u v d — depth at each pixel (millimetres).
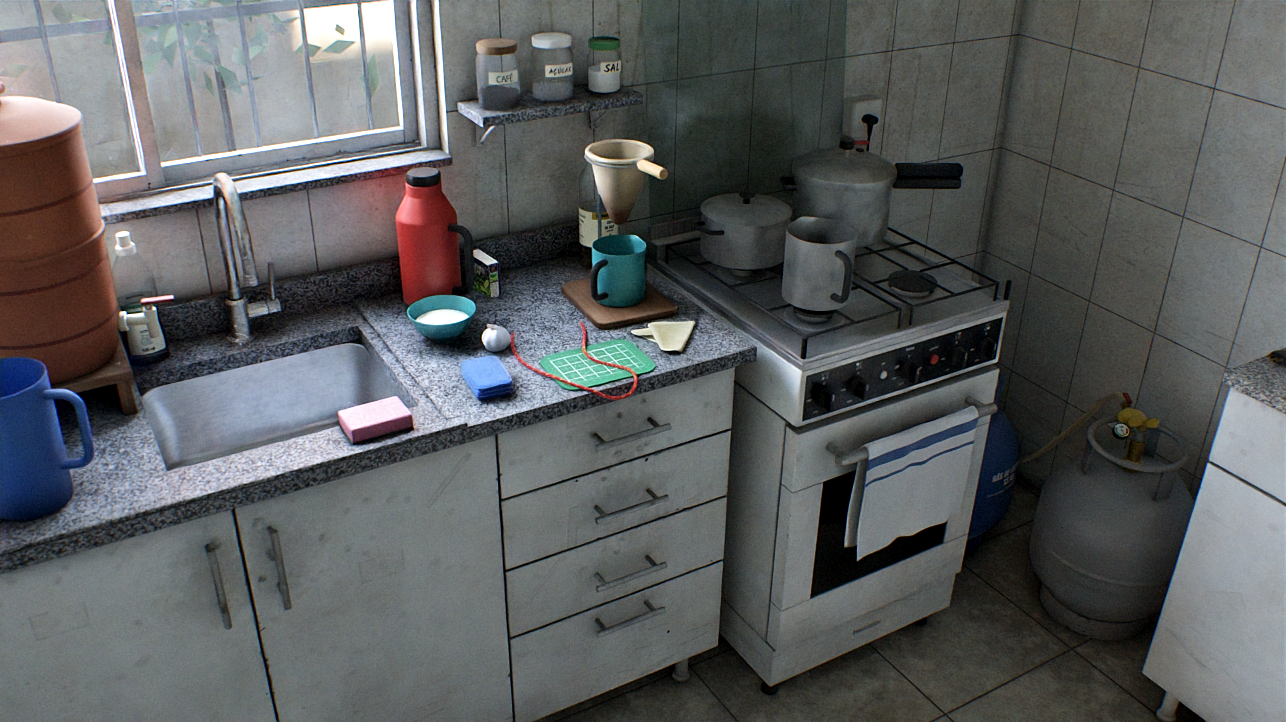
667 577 2214
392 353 1984
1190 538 2139
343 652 1879
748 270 2290
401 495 1803
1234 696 2127
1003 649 2561
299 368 2053
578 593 2106
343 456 1680
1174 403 2669
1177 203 2535
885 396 2139
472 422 1784
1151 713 2385
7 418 1455
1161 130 2527
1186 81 2441
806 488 2125
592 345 2013
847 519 2176
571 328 2078
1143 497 2429
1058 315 2925
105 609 1617
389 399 1781
